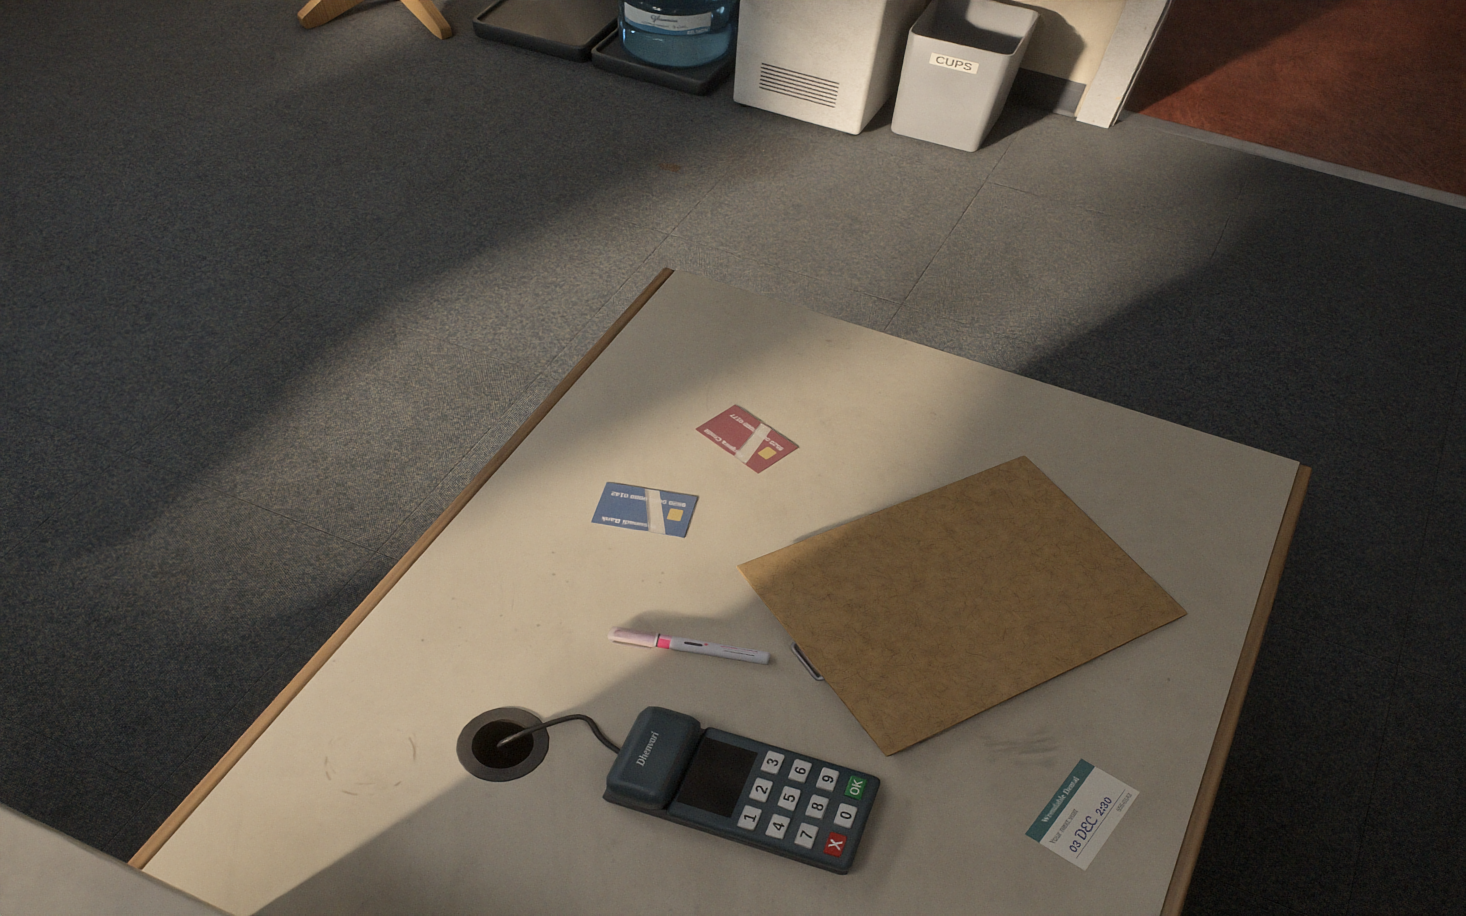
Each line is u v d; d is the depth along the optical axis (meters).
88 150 2.439
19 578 1.777
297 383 2.049
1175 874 0.863
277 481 1.912
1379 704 1.733
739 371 1.166
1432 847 1.598
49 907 0.517
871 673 0.936
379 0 2.852
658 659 0.958
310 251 2.267
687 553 1.025
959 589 0.996
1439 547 1.922
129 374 2.047
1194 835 0.881
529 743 1.071
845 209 2.413
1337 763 1.670
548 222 2.350
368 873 0.839
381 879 0.837
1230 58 2.838
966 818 0.883
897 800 0.889
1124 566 1.028
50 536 1.827
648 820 0.872
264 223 2.314
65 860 0.530
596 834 0.864
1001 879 0.855
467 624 0.971
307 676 0.935
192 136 2.482
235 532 1.845
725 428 1.117
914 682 0.934
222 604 1.762
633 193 2.418
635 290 2.233
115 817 1.551
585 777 0.891
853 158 2.524
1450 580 1.881
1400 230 2.442
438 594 0.988
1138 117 2.660
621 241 2.322
